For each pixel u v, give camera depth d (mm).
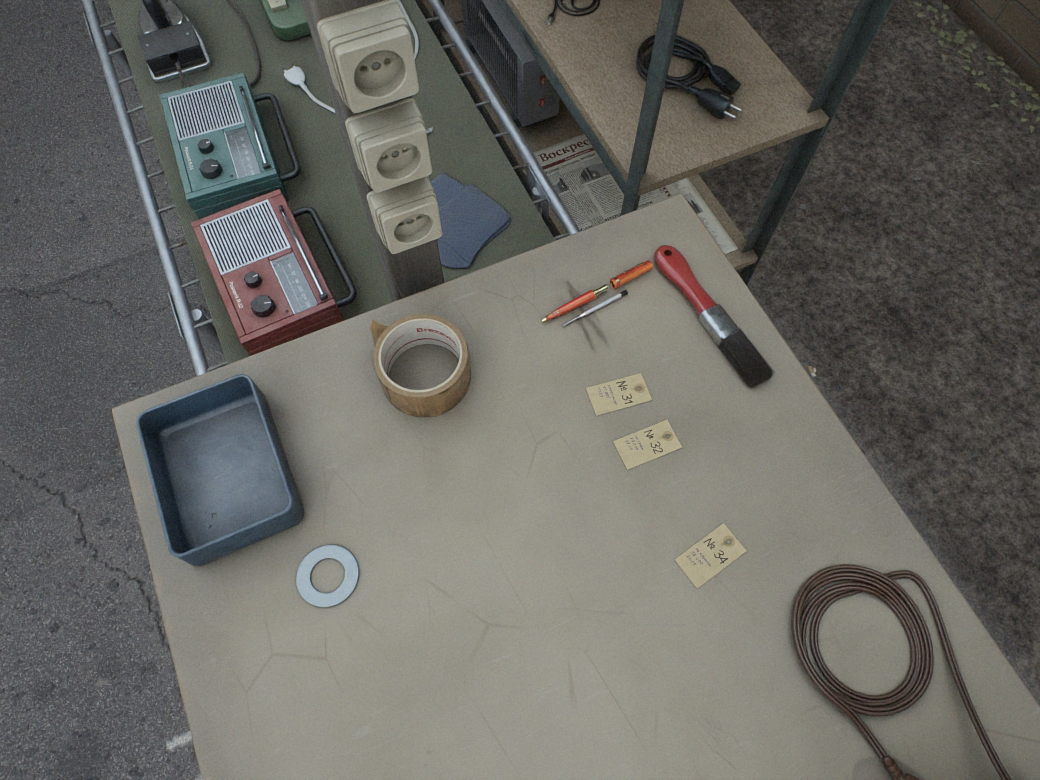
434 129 1327
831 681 615
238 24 1439
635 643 630
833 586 646
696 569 656
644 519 676
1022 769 591
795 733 601
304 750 592
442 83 1376
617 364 744
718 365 745
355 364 742
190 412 701
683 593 648
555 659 624
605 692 613
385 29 507
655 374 740
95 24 1437
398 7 516
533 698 610
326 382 733
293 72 1366
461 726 601
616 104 1168
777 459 702
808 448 707
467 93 1366
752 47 1226
